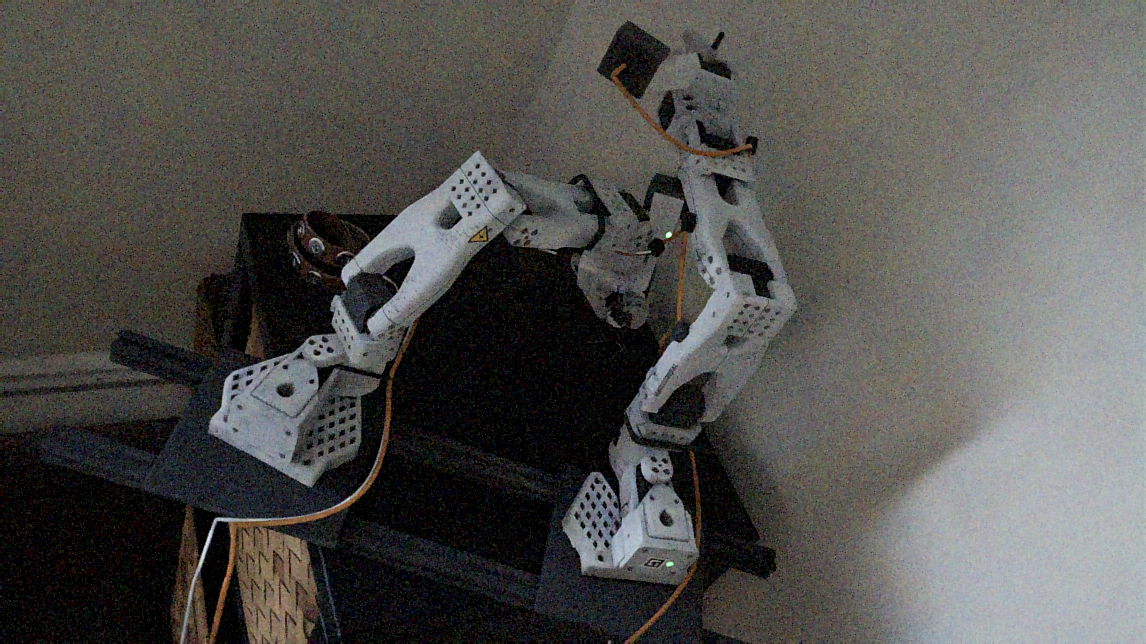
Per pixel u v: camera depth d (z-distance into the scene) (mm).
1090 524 636
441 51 1173
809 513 870
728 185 703
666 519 684
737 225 666
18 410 1374
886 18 765
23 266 1196
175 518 1422
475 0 1132
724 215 658
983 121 692
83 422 1451
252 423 618
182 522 1422
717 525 818
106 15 977
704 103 740
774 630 920
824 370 844
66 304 1274
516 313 898
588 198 710
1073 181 634
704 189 671
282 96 1137
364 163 1273
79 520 1366
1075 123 631
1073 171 634
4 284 1207
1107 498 625
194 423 661
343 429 684
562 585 687
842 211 816
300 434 632
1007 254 680
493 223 606
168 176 1168
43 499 1366
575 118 1208
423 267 615
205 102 1104
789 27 862
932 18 726
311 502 655
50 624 1262
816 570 865
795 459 882
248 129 1157
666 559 670
